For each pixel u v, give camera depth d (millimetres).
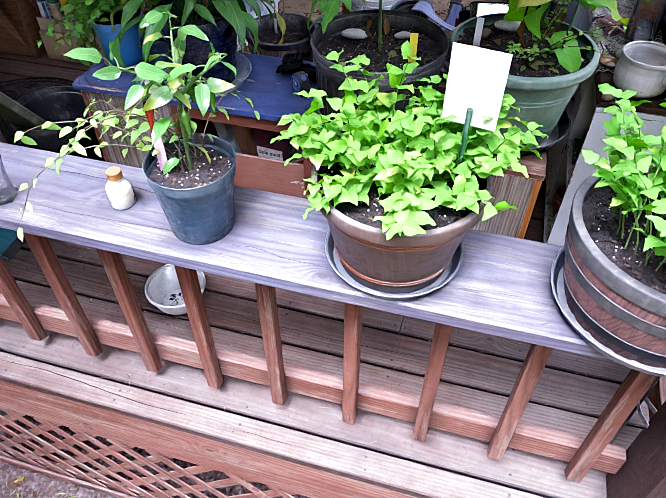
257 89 1885
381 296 1071
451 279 1119
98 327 1824
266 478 1889
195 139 1181
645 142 911
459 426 1630
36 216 1252
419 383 1878
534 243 1186
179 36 1014
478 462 1695
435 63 1470
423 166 885
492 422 1592
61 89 2262
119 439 2016
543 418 1790
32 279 2200
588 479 1658
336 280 1119
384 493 1711
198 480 2093
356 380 1548
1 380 1930
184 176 1113
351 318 1360
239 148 2180
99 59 892
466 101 882
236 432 1765
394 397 1647
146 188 1315
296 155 985
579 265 956
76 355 1961
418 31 1668
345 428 1772
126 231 1218
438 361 1380
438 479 1661
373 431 1764
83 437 2115
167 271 2118
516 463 1692
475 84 858
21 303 1799
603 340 995
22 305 1805
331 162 1000
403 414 1670
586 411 1806
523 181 1603
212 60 887
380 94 1024
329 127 992
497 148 1008
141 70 921
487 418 1601
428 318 1087
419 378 1891
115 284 1543
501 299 1084
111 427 1957
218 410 1816
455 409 1620
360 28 1702
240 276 1159
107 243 1207
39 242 1515
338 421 1788
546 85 1428
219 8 1667
